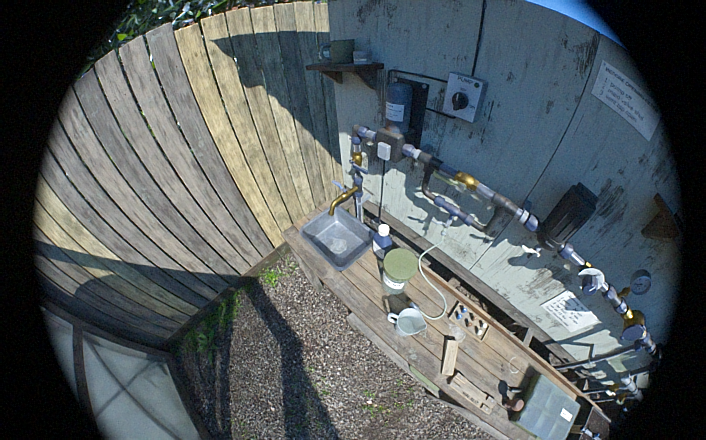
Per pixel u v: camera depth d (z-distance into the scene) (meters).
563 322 0.469
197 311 1.282
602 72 0.101
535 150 0.335
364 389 1.125
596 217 0.270
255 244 1.442
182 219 0.878
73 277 0.334
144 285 0.804
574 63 0.142
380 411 1.008
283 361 1.232
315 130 1.245
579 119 0.207
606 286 0.248
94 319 0.482
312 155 1.362
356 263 0.862
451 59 0.341
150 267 0.807
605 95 0.125
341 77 0.611
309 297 1.547
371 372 1.197
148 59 0.304
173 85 0.474
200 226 0.998
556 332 0.515
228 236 1.208
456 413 0.956
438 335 0.664
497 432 0.636
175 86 0.484
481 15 0.206
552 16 0.104
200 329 1.325
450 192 0.626
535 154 0.341
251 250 1.443
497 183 0.473
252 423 0.921
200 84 0.569
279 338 1.335
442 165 0.501
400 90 0.428
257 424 0.926
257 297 1.530
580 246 0.338
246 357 1.226
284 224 1.567
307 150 1.302
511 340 0.608
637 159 0.122
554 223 0.315
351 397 1.092
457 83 0.342
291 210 1.536
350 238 1.079
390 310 0.734
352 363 1.237
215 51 0.510
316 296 1.552
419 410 1.007
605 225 0.253
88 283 0.436
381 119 0.639
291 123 1.082
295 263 1.728
